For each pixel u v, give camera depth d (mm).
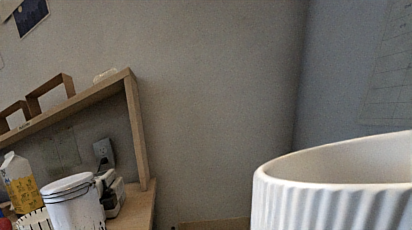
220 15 496
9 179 674
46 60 727
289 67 484
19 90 828
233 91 546
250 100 539
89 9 606
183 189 715
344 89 368
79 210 330
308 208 73
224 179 646
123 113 692
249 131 568
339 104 382
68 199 321
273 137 551
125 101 673
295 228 79
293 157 102
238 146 593
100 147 741
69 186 314
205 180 672
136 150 577
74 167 875
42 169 959
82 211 331
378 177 93
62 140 840
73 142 822
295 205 76
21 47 746
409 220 56
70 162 870
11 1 688
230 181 641
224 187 656
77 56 677
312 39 431
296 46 465
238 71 525
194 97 588
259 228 97
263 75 508
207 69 549
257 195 95
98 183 483
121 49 614
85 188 323
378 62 304
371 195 59
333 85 391
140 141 570
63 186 315
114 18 589
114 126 724
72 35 656
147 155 718
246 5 471
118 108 692
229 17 491
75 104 613
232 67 526
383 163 91
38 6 660
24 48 743
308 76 454
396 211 57
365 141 91
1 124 839
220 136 602
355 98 349
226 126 585
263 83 514
